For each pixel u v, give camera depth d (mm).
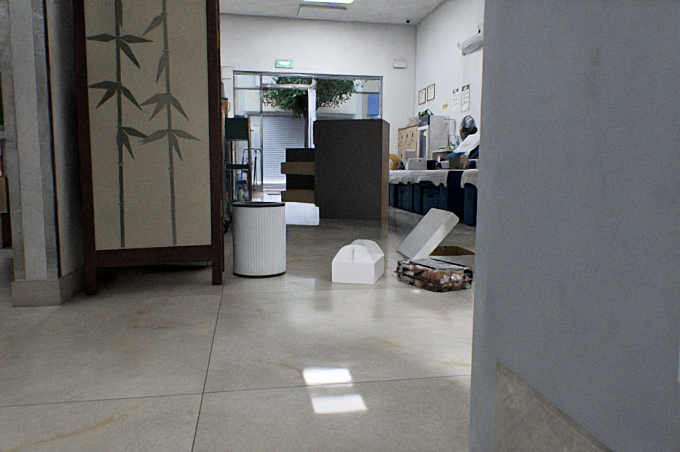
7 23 1473
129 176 1732
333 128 4508
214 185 1838
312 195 4657
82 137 1657
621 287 308
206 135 1818
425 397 948
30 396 943
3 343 1232
